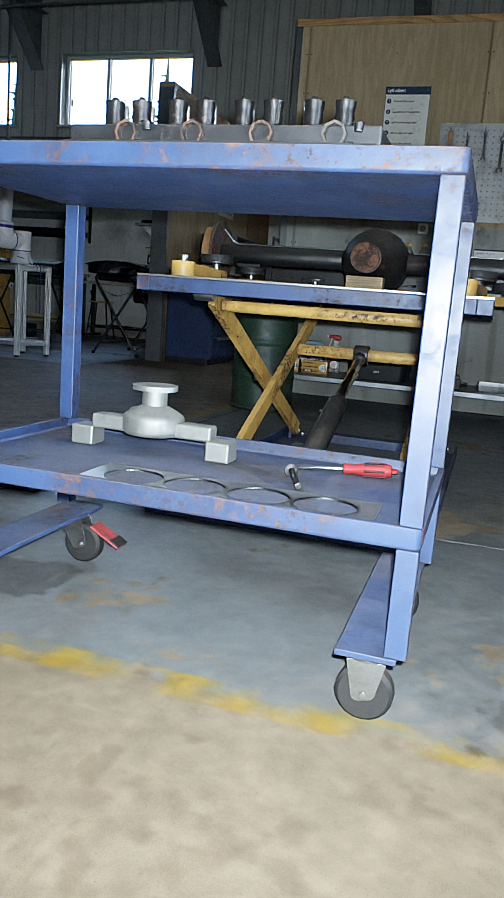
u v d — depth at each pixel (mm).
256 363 2741
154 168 1081
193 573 1704
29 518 1597
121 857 823
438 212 961
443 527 2244
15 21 10101
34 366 5918
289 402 4500
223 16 9834
